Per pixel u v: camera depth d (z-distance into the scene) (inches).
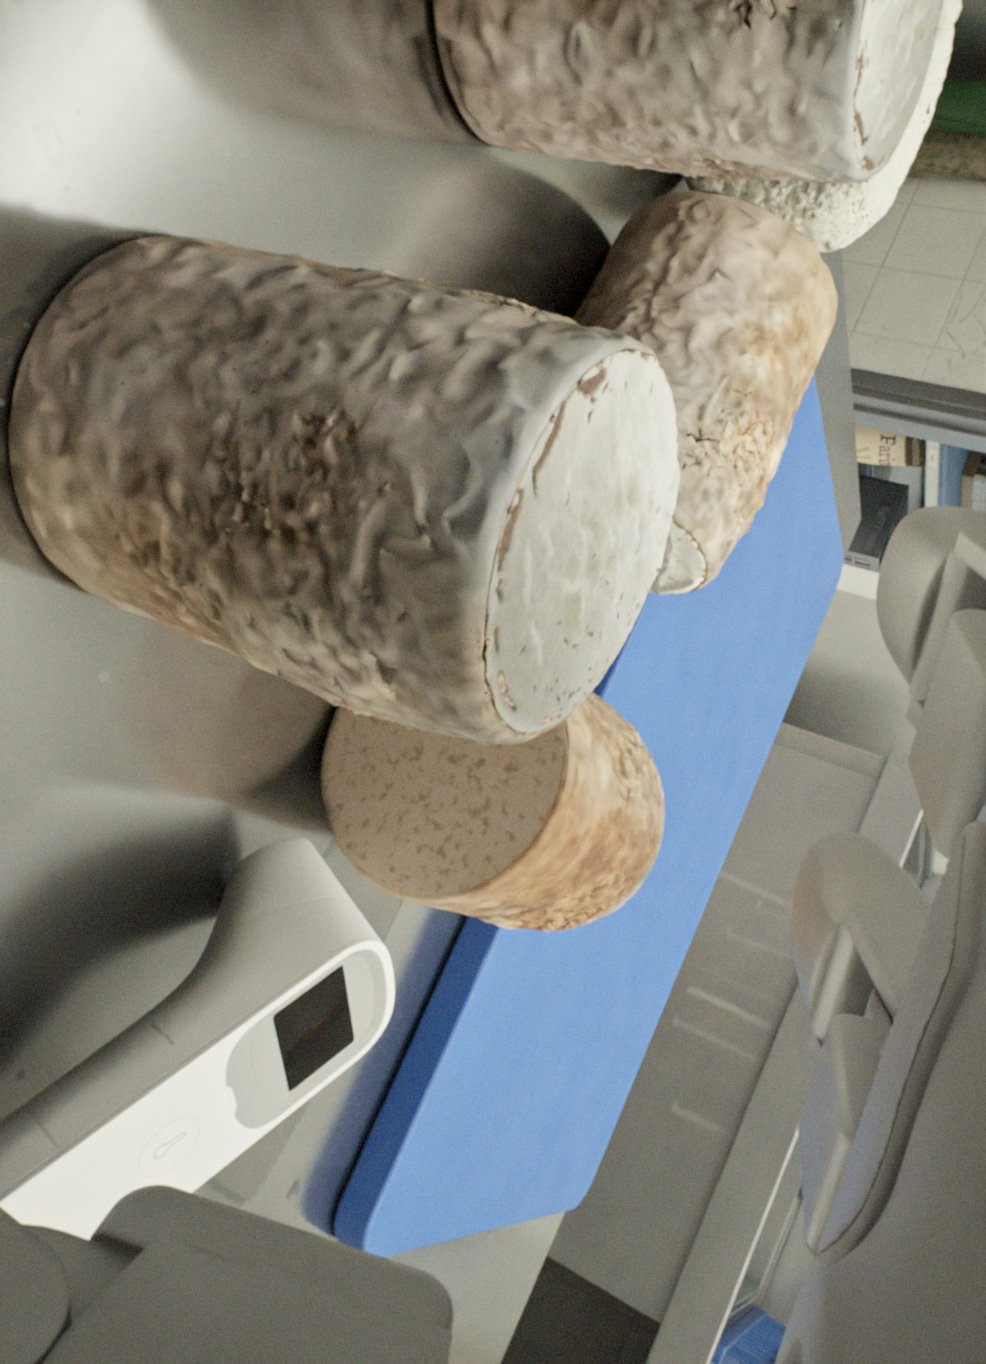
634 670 17.19
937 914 3.28
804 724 87.56
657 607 17.20
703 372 11.64
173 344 6.90
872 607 62.87
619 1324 85.31
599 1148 24.47
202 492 6.66
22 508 7.63
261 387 6.51
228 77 8.08
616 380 6.48
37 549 7.93
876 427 111.66
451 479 6.02
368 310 6.62
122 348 7.02
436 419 6.11
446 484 6.03
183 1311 2.68
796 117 8.77
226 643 7.55
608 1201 63.61
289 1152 13.81
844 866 7.19
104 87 7.27
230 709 10.26
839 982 6.72
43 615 8.15
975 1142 2.32
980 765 4.38
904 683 70.96
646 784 12.47
